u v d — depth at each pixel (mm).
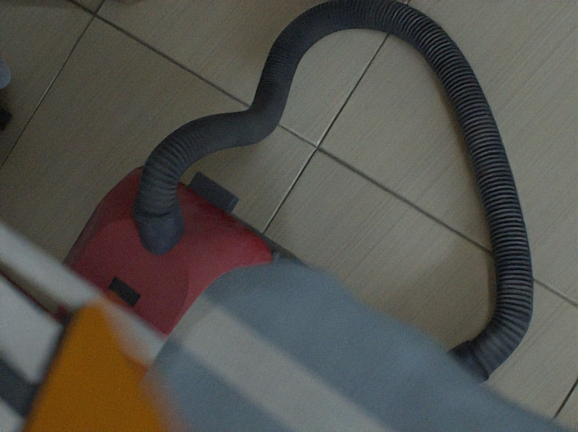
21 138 1605
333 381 332
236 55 1483
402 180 1342
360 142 1377
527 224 1266
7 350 399
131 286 1222
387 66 1386
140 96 1533
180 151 1173
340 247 1355
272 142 1429
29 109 1612
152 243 1203
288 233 1389
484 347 1209
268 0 1482
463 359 1211
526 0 1329
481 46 1340
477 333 1260
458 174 1314
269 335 344
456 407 315
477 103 1287
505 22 1334
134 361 111
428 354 326
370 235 1342
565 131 1272
